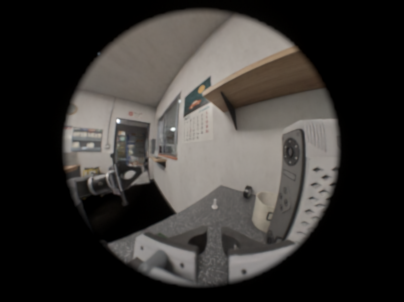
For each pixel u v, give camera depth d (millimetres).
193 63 707
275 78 144
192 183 628
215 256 80
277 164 231
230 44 342
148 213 871
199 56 624
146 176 2431
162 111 1519
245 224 147
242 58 302
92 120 952
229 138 397
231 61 358
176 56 766
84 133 834
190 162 652
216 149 459
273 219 79
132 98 1536
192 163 631
